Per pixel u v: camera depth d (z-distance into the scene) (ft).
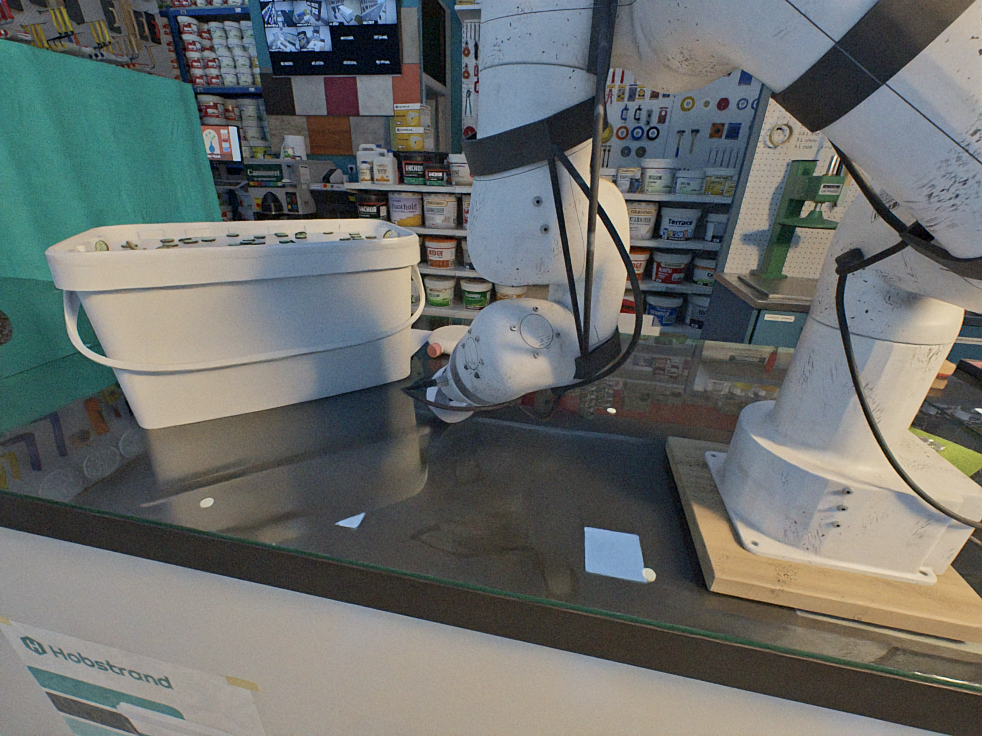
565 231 0.873
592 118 0.833
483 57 0.828
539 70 0.771
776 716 1.130
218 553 1.166
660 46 0.674
